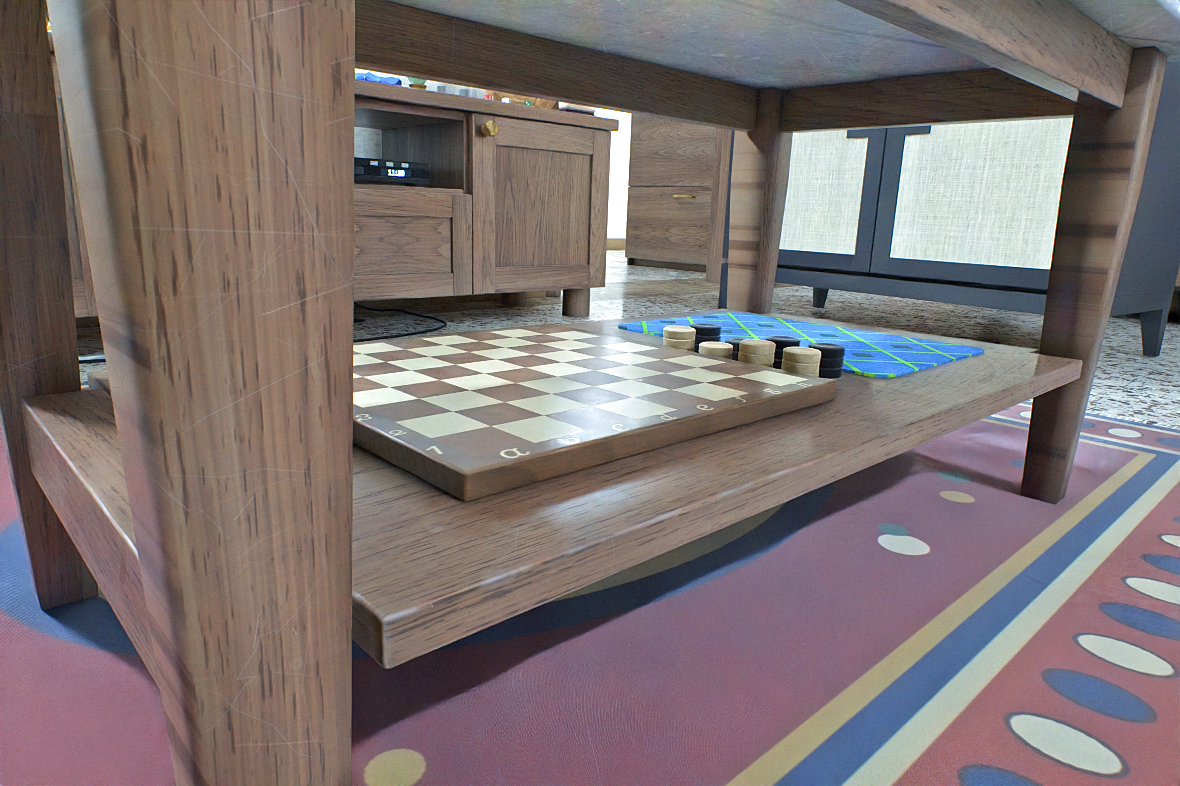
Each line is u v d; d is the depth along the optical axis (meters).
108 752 0.372
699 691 0.437
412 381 0.461
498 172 1.687
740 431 0.429
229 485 0.181
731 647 0.482
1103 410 1.173
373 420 0.375
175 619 0.188
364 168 1.513
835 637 0.498
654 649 0.477
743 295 0.983
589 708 0.418
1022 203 1.448
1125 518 0.722
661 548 0.309
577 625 0.501
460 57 0.633
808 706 0.427
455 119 1.601
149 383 0.166
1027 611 0.541
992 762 0.387
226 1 0.157
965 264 1.544
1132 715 0.429
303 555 0.198
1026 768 0.384
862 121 0.849
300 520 0.195
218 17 0.157
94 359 1.247
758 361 0.582
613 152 5.447
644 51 0.731
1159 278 1.572
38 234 0.449
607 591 0.548
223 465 0.179
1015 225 1.462
